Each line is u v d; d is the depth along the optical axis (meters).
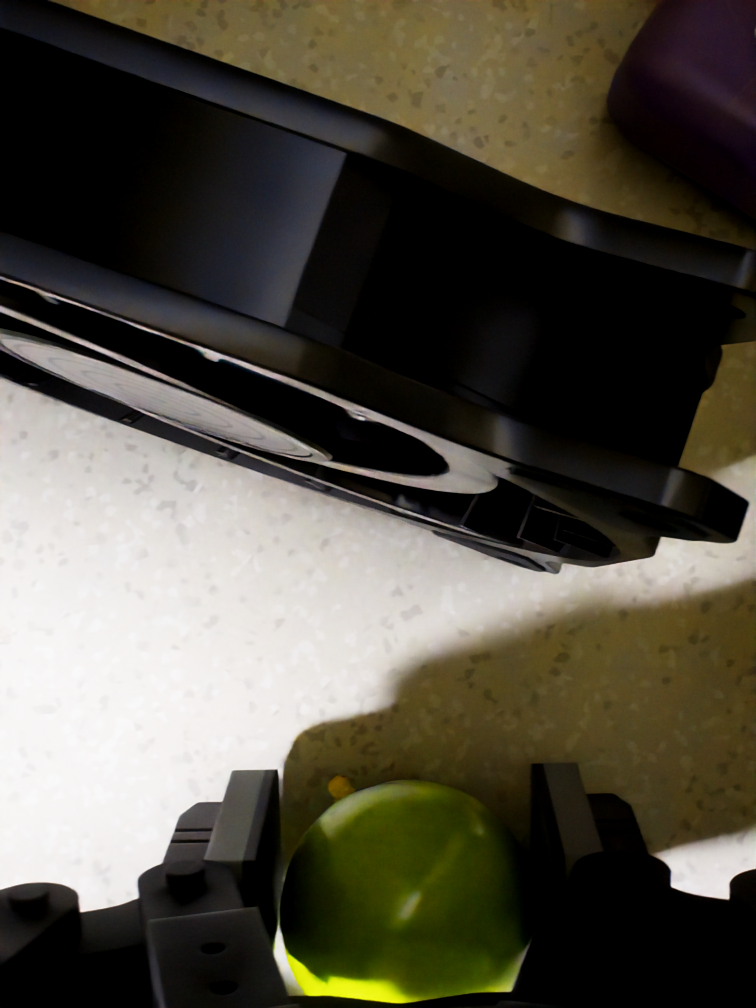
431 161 0.138
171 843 0.222
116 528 0.253
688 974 0.190
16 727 0.251
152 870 0.201
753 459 0.257
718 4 0.231
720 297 0.140
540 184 0.259
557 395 0.153
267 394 0.177
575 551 0.211
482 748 0.252
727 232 0.260
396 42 0.260
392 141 0.137
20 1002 0.188
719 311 0.146
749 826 0.253
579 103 0.260
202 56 0.137
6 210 0.136
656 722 0.254
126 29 0.137
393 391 0.137
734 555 0.256
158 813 0.250
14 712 0.251
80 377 0.201
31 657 0.251
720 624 0.255
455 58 0.260
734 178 0.240
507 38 0.261
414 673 0.253
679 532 0.143
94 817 0.250
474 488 0.171
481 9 0.261
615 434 0.162
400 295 0.141
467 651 0.253
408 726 0.252
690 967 0.189
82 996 0.190
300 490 0.255
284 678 0.252
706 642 0.255
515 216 0.140
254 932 0.172
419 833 0.220
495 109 0.260
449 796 0.228
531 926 0.225
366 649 0.253
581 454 0.138
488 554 0.249
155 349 0.165
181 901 0.191
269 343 0.135
